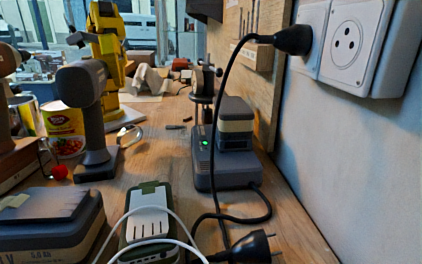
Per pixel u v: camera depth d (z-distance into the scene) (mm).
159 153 512
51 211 258
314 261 282
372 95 200
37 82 3126
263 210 359
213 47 1302
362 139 249
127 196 326
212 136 340
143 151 518
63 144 471
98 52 618
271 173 452
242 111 428
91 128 413
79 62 368
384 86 195
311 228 329
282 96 449
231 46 644
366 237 248
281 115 456
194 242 282
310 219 345
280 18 401
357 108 255
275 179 434
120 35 495
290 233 320
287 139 431
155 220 273
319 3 261
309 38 271
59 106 473
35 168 432
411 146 197
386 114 220
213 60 1315
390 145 216
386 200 222
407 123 200
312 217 351
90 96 355
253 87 568
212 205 366
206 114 647
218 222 332
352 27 209
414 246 198
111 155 458
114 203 365
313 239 312
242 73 672
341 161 283
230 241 305
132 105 816
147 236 253
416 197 195
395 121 211
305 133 366
